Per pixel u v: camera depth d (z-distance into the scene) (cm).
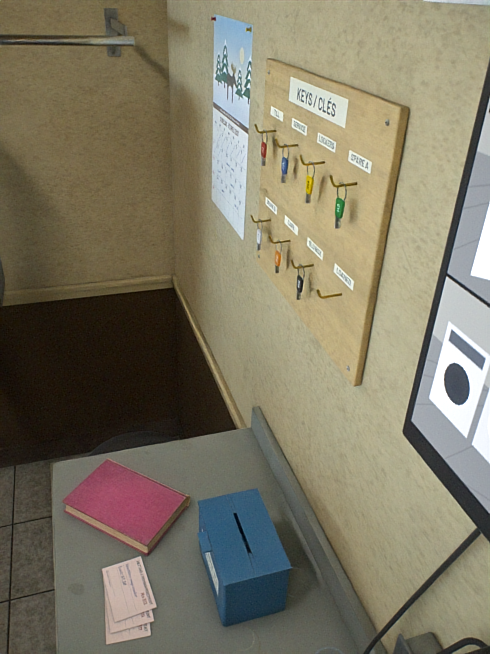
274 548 92.5
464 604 64.2
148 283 217.4
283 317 109.4
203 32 138.2
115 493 112.1
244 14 108.9
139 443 168.7
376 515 82.3
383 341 74.1
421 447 46.9
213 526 95.9
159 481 119.2
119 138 189.2
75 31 170.0
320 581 100.5
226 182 135.1
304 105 84.8
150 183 199.9
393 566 79.3
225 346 157.1
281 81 92.1
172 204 206.1
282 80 91.7
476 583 61.6
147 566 101.9
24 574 199.3
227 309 149.8
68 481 118.4
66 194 193.2
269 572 88.7
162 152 195.7
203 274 172.3
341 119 74.4
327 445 96.5
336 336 84.3
